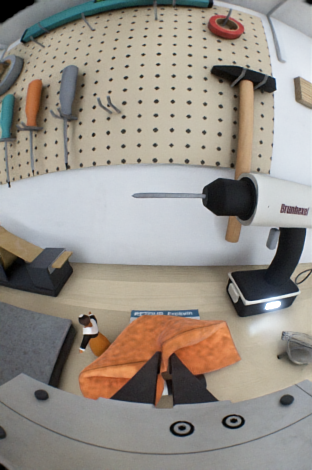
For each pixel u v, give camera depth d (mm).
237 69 145
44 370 113
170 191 285
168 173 270
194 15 94
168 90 192
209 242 333
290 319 218
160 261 352
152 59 159
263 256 353
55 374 121
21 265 296
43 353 130
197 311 245
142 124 219
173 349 131
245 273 260
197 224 315
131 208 298
